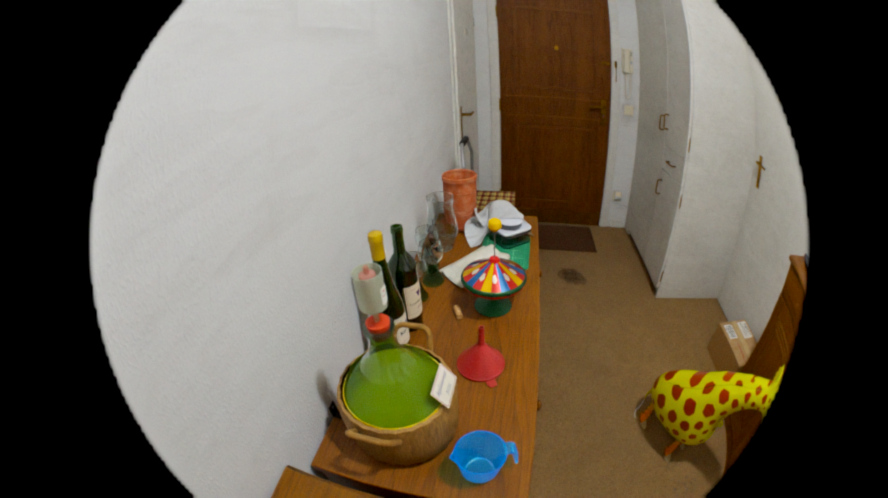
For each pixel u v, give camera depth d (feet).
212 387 1.186
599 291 6.993
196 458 0.922
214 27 0.963
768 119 3.440
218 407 1.198
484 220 4.562
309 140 1.945
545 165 9.031
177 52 0.799
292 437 1.775
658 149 6.410
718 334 4.704
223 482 1.044
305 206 1.982
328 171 2.210
